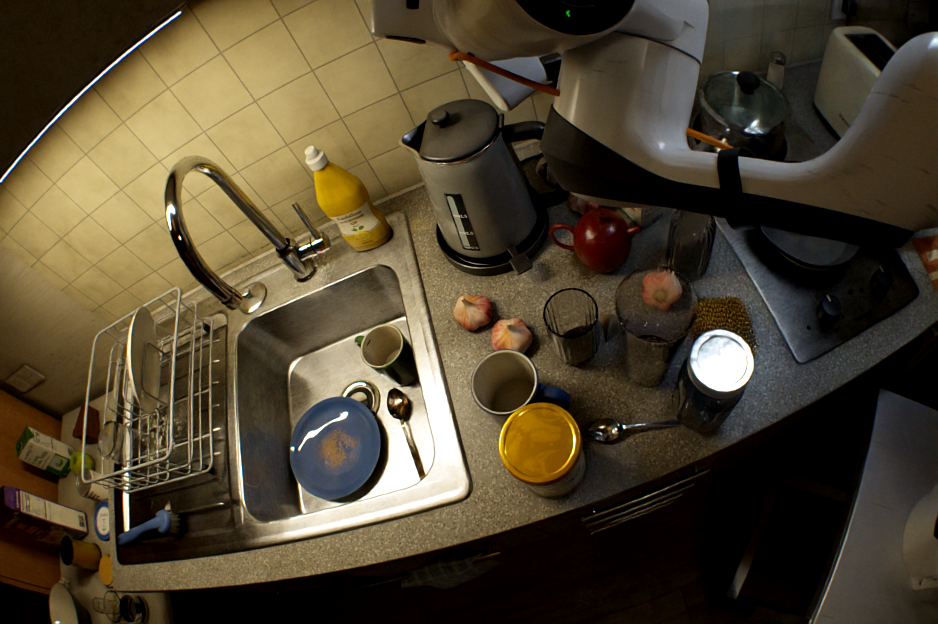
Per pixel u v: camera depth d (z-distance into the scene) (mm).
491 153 588
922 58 123
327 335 939
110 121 577
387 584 1411
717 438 537
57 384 1084
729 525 1201
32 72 242
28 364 972
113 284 853
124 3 242
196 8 495
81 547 849
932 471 473
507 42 245
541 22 207
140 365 742
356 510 627
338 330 935
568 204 745
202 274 524
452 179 603
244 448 741
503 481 595
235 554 642
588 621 1196
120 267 824
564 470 458
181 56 545
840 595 461
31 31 214
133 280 864
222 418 773
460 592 1342
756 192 227
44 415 1138
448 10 286
